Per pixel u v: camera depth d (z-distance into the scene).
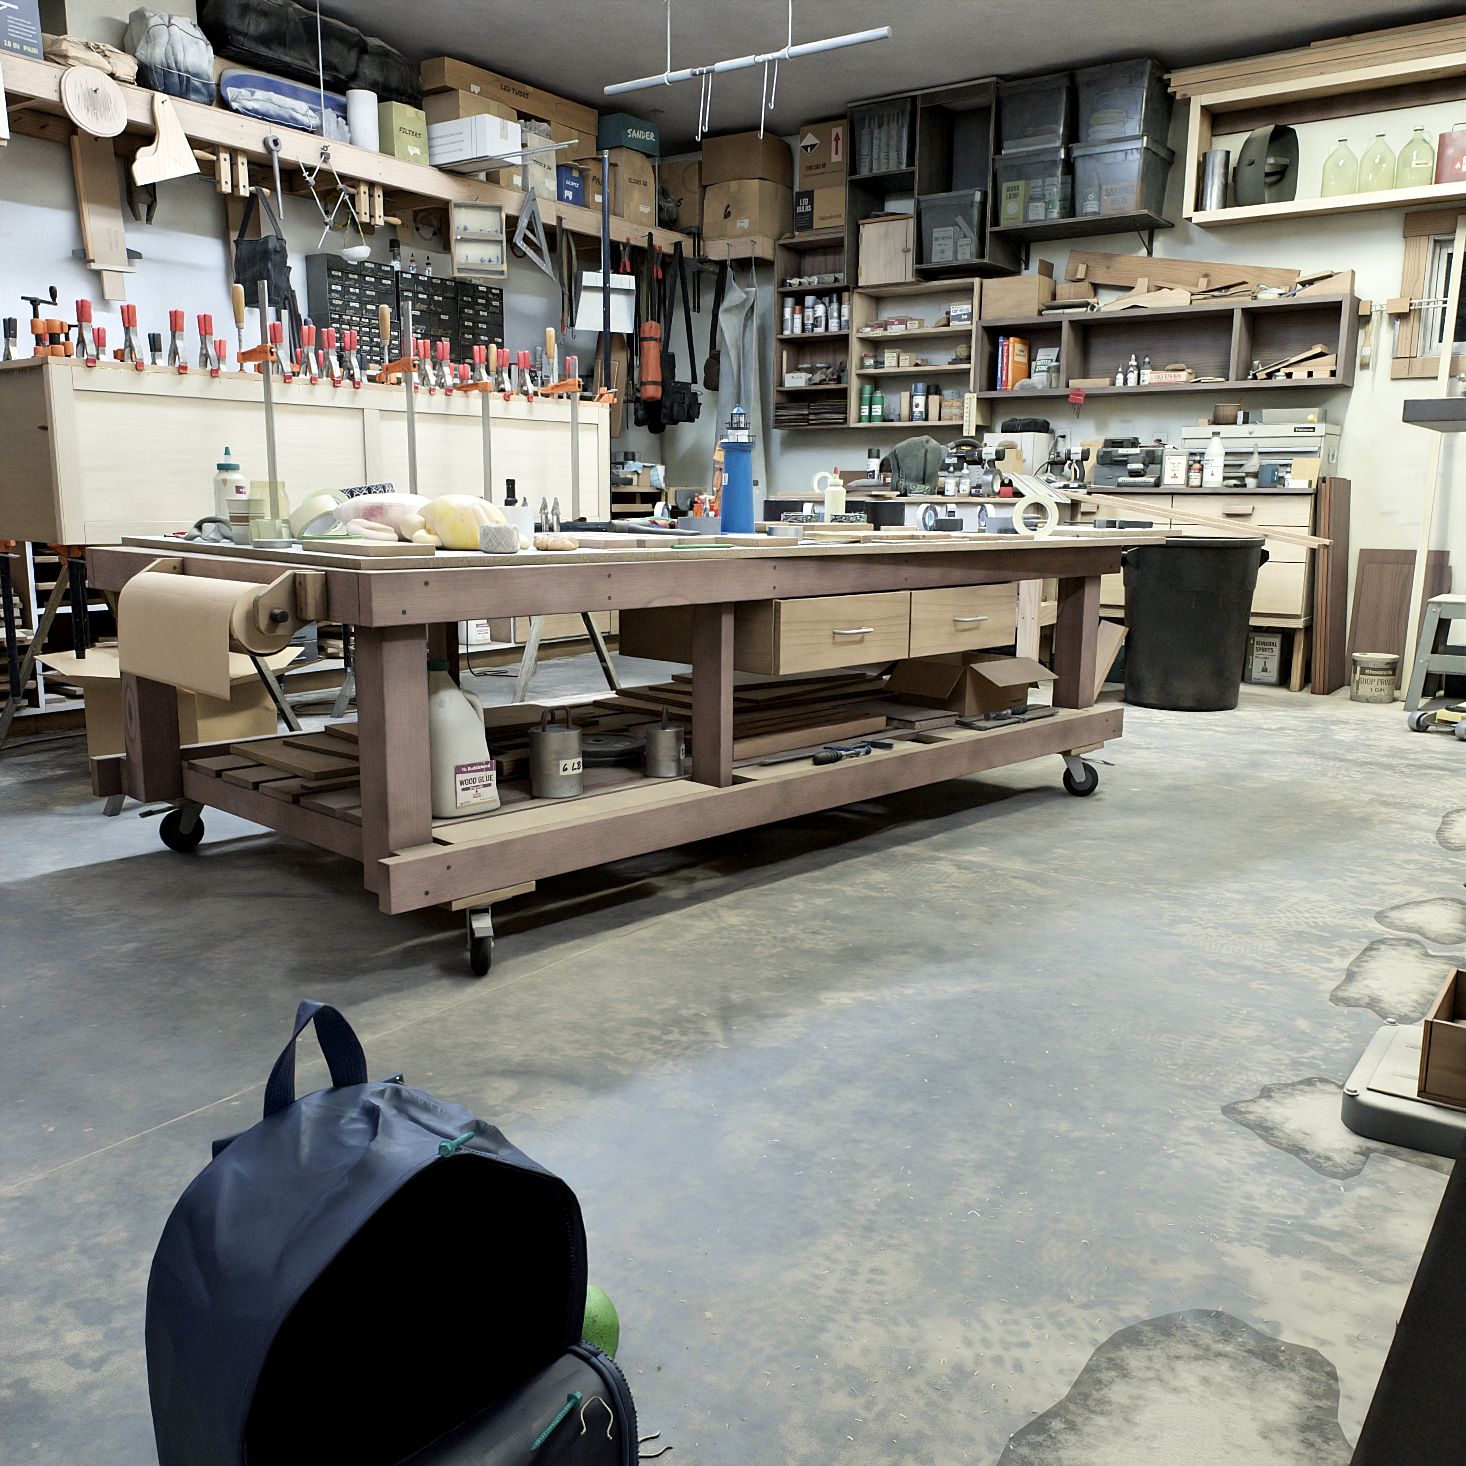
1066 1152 1.780
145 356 5.570
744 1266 1.511
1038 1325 1.410
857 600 3.044
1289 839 3.419
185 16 5.205
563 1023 2.195
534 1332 1.153
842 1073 2.015
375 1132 1.022
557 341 7.544
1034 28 5.830
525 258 7.273
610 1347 1.307
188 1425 0.956
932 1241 1.565
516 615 2.394
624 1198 1.654
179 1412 0.964
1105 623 5.822
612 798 2.720
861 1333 1.393
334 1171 0.992
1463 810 3.755
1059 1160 1.758
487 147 5.737
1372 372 6.085
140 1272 1.494
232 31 5.229
